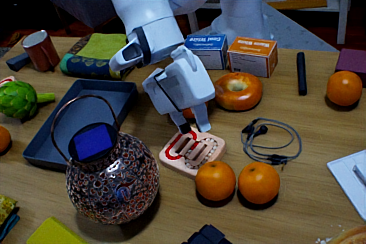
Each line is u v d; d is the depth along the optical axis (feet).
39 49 3.439
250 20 3.259
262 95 2.748
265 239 1.994
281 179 2.228
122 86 3.068
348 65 2.568
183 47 1.842
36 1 8.804
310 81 2.740
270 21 3.912
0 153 2.940
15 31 9.974
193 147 2.467
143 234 2.176
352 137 2.320
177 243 2.091
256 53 2.771
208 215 2.170
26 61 3.787
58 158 2.739
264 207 2.127
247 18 3.240
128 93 3.081
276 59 2.907
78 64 3.307
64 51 3.804
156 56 2.030
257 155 2.388
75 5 6.921
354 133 2.337
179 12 2.206
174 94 2.048
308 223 2.001
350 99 2.373
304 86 2.640
